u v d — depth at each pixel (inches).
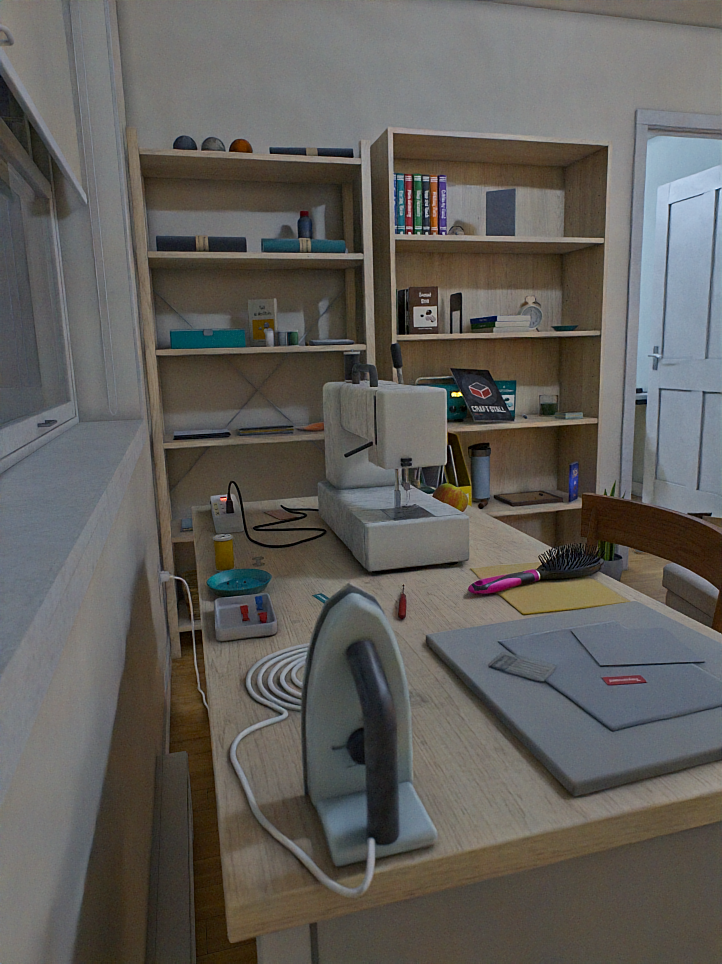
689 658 27.80
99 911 26.19
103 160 70.57
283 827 19.47
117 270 72.71
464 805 20.19
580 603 35.58
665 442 164.92
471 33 105.43
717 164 157.34
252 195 100.91
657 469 168.46
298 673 28.83
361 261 97.07
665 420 164.33
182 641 103.31
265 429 98.91
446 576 40.63
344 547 47.27
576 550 40.36
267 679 28.37
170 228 98.68
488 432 116.72
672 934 23.81
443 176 99.58
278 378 106.58
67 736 22.77
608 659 27.87
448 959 21.34
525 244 103.06
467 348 113.05
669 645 29.08
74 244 71.18
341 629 19.10
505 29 106.74
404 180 98.66
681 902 23.66
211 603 37.28
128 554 49.06
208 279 101.28
